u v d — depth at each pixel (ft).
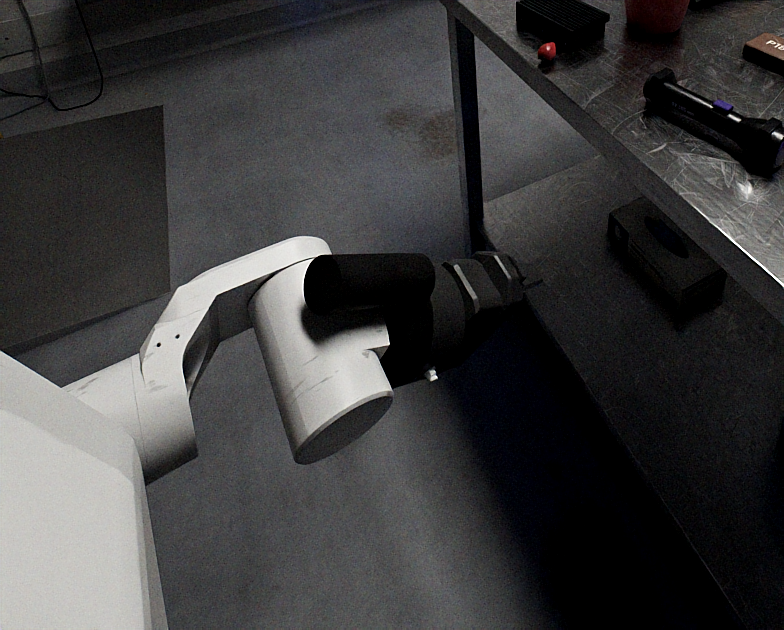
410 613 3.077
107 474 0.205
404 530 3.370
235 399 4.061
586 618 3.025
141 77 7.851
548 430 3.772
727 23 2.796
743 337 3.514
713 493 2.857
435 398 3.984
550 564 3.208
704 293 3.735
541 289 3.875
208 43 8.422
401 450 3.722
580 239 4.214
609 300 3.775
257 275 1.255
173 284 4.919
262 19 8.641
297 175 5.998
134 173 6.115
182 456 1.059
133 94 7.499
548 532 3.325
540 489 3.501
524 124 6.508
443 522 3.391
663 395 3.252
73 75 7.785
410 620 3.054
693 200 1.841
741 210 1.795
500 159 6.033
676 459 2.985
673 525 2.811
